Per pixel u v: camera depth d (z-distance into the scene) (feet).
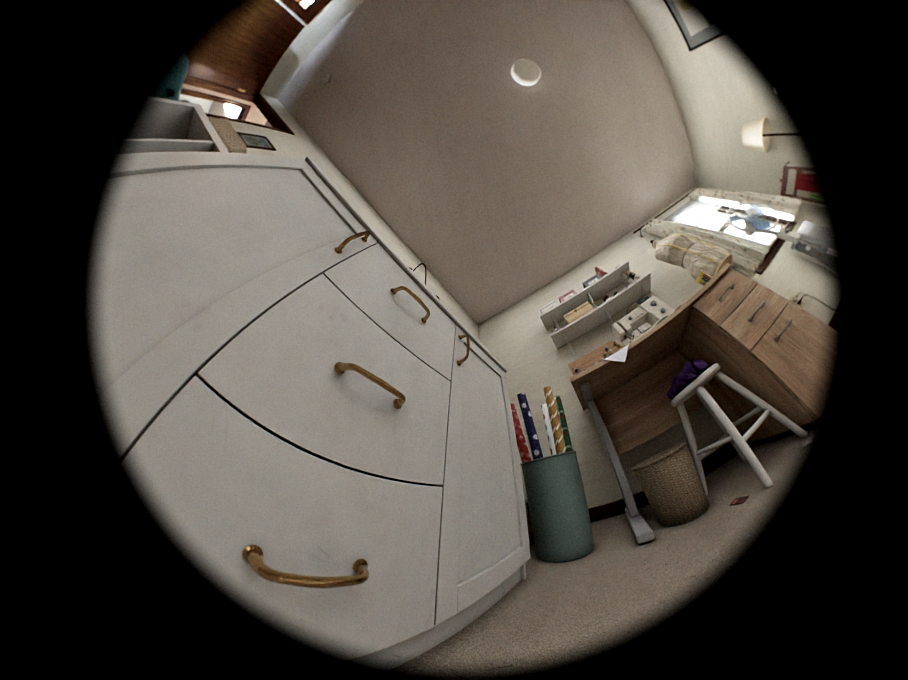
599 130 3.601
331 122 3.541
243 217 0.489
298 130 3.121
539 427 3.499
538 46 1.952
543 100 3.331
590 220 5.707
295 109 2.767
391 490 0.534
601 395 2.663
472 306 8.188
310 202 1.031
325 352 0.716
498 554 0.533
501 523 0.791
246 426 0.256
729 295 0.897
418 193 5.501
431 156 4.757
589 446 2.433
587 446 2.460
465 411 1.440
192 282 0.223
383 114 3.710
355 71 2.435
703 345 1.277
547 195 5.375
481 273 7.260
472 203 5.715
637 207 5.019
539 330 5.917
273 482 0.217
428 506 0.586
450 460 0.932
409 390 1.059
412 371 1.184
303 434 0.421
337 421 0.577
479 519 0.720
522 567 0.513
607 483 1.648
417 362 1.281
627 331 2.590
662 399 1.723
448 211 5.890
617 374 2.244
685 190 3.840
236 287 0.417
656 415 1.643
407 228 6.229
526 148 4.477
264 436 0.292
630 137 3.406
